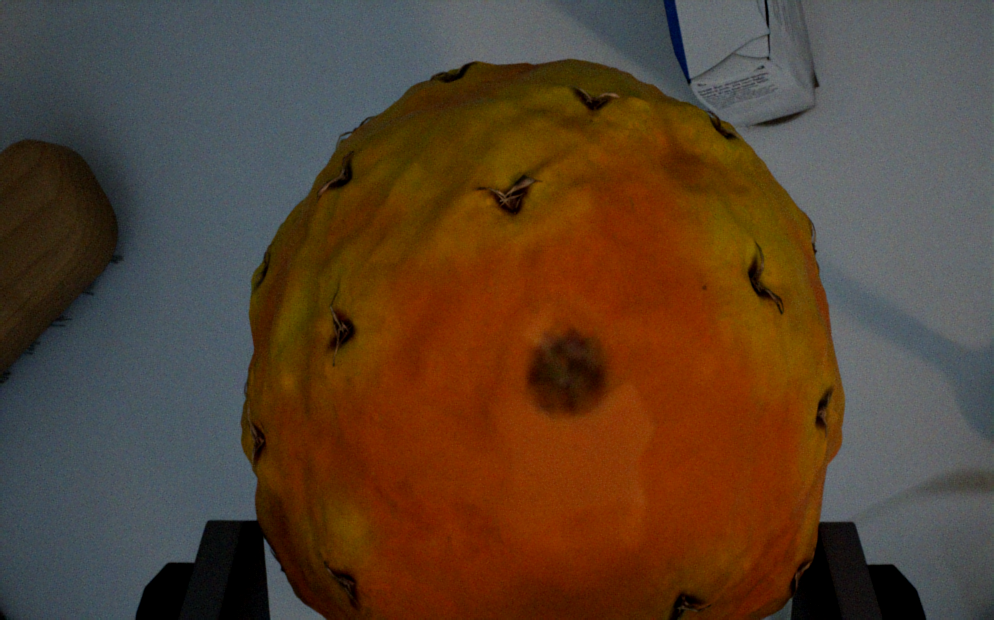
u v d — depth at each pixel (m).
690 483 0.169
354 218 0.179
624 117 0.179
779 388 0.175
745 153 0.191
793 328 0.178
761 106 0.342
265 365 0.188
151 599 0.197
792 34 0.339
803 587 0.205
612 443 0.166
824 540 0.201
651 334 0.166
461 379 0.166
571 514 0.167
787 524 0.183
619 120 0.179
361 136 0.193
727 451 0.171
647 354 0.166
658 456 0.167
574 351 0.167
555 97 0.181
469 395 0.166
